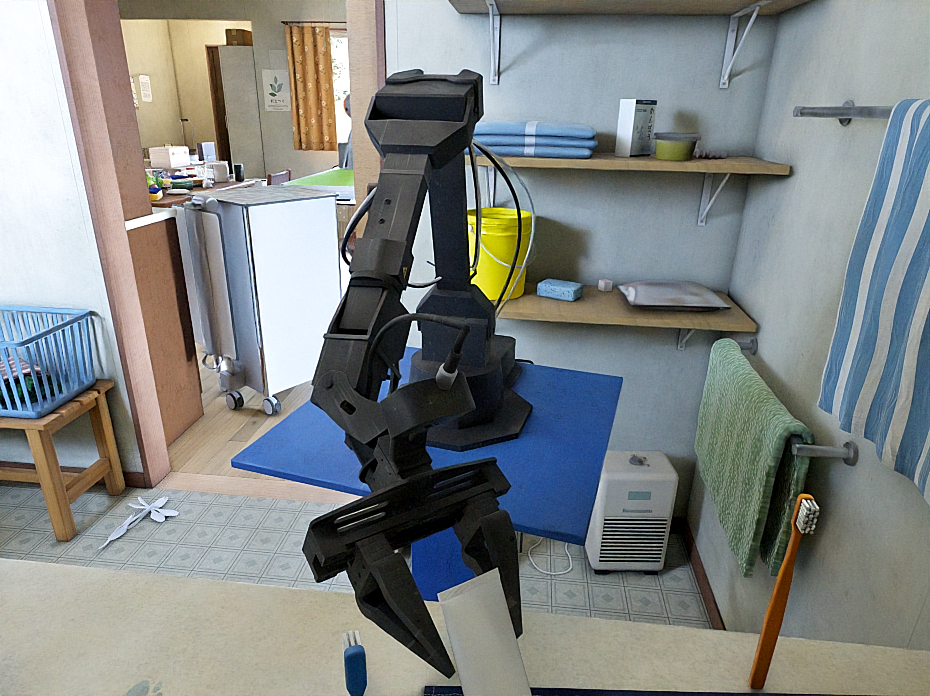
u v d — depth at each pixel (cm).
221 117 835.1
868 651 53.7
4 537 183.2
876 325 75.0
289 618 55.9
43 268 182.0
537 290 153.9
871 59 98.2
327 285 265.0
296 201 242.2
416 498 43.4
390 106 59.0
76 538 183.4
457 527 45.1
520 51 146.4
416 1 145.0
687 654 53.0
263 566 173.9
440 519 44.6
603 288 159.2
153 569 171.9
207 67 806.5
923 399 67.7
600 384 97.0
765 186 140.1
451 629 35.9
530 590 167.2
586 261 163.1
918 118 70.8
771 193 136.3
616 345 170.8
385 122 57.8
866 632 90.1
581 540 62.3
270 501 202.4
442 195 70.2
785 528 105.5
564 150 129.8
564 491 69.5
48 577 60.1
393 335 51.8
